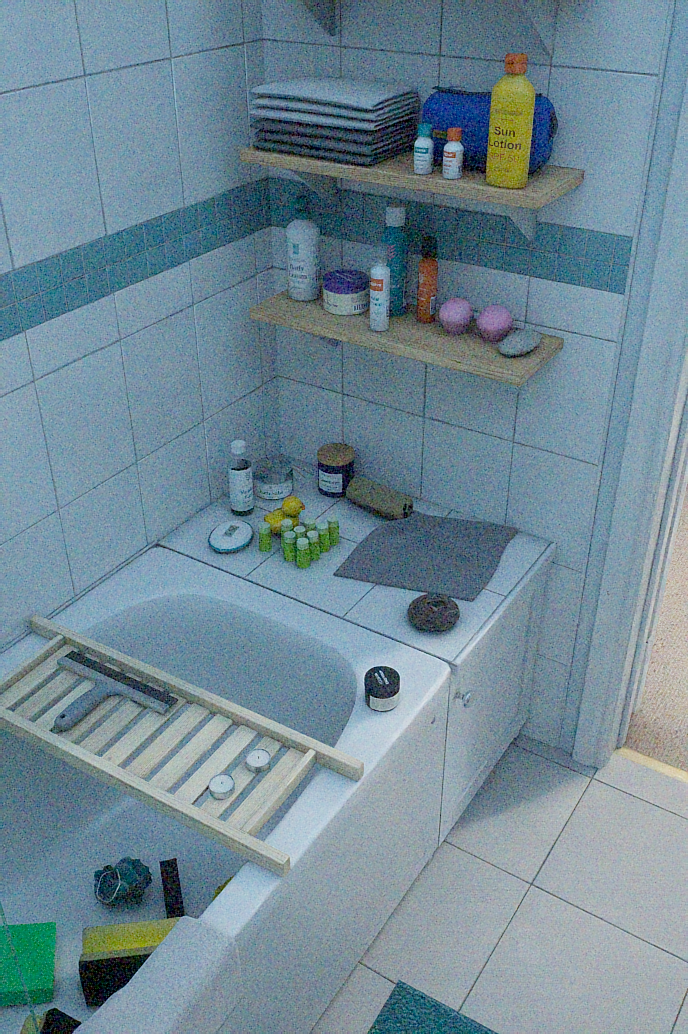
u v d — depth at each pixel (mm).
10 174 1499
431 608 1812
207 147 1846
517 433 1983
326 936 1618
